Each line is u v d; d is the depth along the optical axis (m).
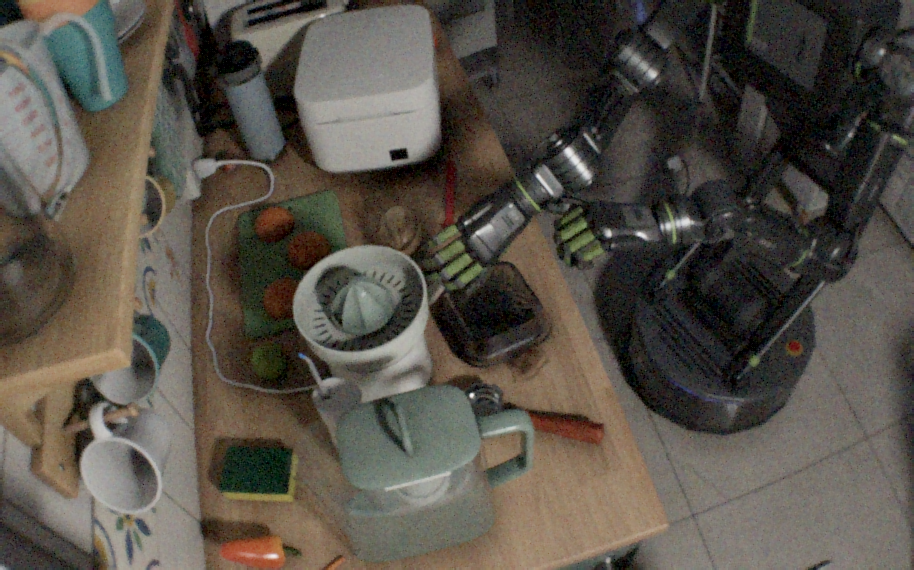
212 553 0.847
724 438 1.746
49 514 0.501
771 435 1.728
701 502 1.641
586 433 0.877
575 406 0.940
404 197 1.238
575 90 2.770
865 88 0.985
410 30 1.235
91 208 0.471
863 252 2.082
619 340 1.990
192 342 1.080
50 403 0.538
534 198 0.903
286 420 0.973
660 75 1.038
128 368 0.691
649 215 0.862
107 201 0.473
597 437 0.871
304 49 1.241
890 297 1.951
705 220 0.846
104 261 0.433
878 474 1.589
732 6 1.083
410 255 1.125
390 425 0.681
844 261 0.957
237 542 0.797
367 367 0.833
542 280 1.086
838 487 1.592
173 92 1.309
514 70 2.901
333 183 1.283
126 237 0.446
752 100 2.179
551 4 3.255
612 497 0.848
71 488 0.529
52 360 0.383
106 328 0.395
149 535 0.692
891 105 0.861
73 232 0.457
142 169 0.507
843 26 0.879
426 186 1.250
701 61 2.846
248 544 0.800
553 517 0.841
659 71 1.031
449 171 1.263
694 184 2.362
